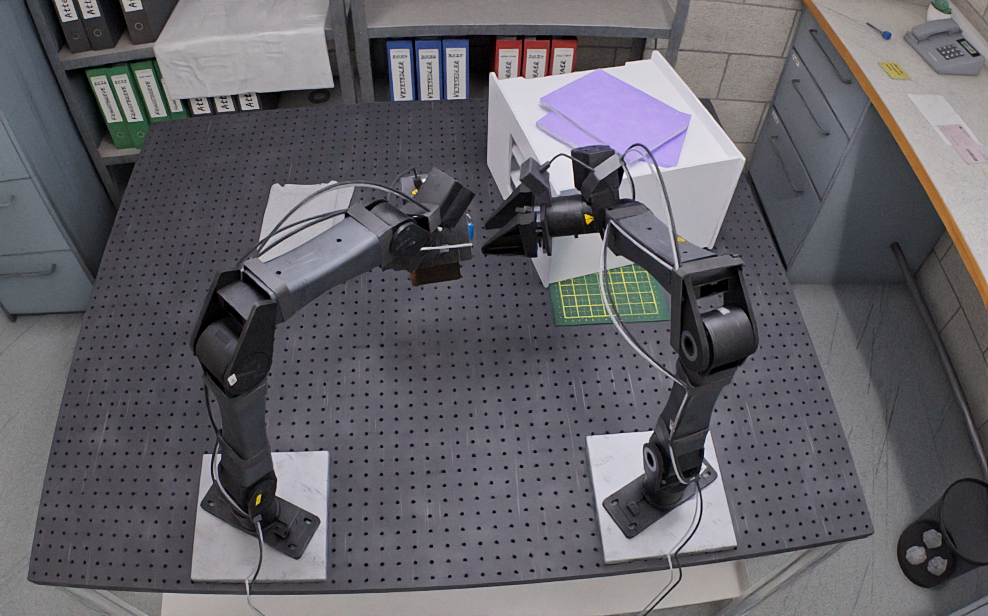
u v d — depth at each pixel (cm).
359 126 161.4
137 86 183.8
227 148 156.3
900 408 213.5
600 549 105.7
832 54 192.9
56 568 97.9
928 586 175.8
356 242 83.0
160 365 121.6
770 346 129.0
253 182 149.7
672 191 124.3
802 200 222.6
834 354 225.4
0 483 185.1
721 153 127.0
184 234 140.3
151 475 109.1
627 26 177.8
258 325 73.7
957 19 192.6
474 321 129.9
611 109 128.6
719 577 158.7
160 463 110.5
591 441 114.6
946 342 224.3
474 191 149.6
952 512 180.5
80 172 194.8
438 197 92.5
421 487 110.7
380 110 165.1
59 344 216.2
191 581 99.4
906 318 235.8
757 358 127.3
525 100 133.5
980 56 172.9
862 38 182.0
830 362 223.4
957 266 216.2
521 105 132.5
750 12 209.8
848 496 111.2
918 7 201.3
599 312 131.8
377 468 112.3
